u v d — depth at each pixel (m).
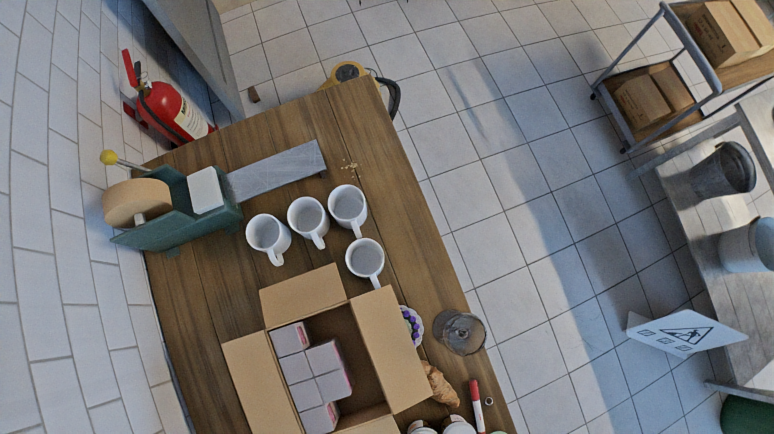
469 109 1.919
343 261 0.849
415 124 1.901
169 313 0.823
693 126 1.767
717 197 1.484
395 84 1.919
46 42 0.646
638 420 1.539
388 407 0.707
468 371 0.790
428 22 2.055
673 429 1.514
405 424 0.765
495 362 1.633
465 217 1.788
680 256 1.725
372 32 2.041
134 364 0.671
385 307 0.726
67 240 0.599
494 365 1.630
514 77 1.966
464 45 2.015
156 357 0.759
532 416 1.568
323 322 0.811
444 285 0.834
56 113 0.651
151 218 0.722
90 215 0.696
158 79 1.297
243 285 0.838
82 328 0.562
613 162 1.849
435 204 1.804
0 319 0.392
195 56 1.299
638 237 1.753
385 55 2.001
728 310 1.440
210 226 0.817
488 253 1.748
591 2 2.114
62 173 0.634
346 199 0.873
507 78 1.964
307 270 0.845
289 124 0.928
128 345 0.677
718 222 1.542
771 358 1.369
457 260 1.743
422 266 0.845
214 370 0.793
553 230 1.769
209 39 1.666
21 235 0.483
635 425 1.533
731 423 1.411
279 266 0.848
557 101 1.932
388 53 2.004
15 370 0.386
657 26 2.083
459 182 1.828
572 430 1.545
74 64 0.751
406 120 1.906
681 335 1.437
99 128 0.817
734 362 1.379
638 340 1.589
